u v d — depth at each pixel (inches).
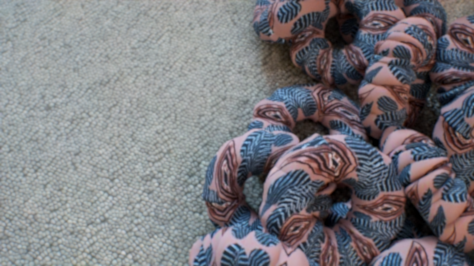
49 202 14.45
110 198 14.53
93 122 15.54
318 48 15.21
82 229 14.13
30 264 13.71
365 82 13.06
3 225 14.15
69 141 15.26
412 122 14.45
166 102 15.87
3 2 17.41
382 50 12.73
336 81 15.02
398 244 11.59
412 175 11.34
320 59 15.12
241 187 13.17
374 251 11.59
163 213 14.37
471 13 17.54
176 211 14.40
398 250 11.38
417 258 11.15
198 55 16.63
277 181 11.07
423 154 11.54
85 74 16.25
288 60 16.60
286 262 10.02
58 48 16.65
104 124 15.51
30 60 16.44
